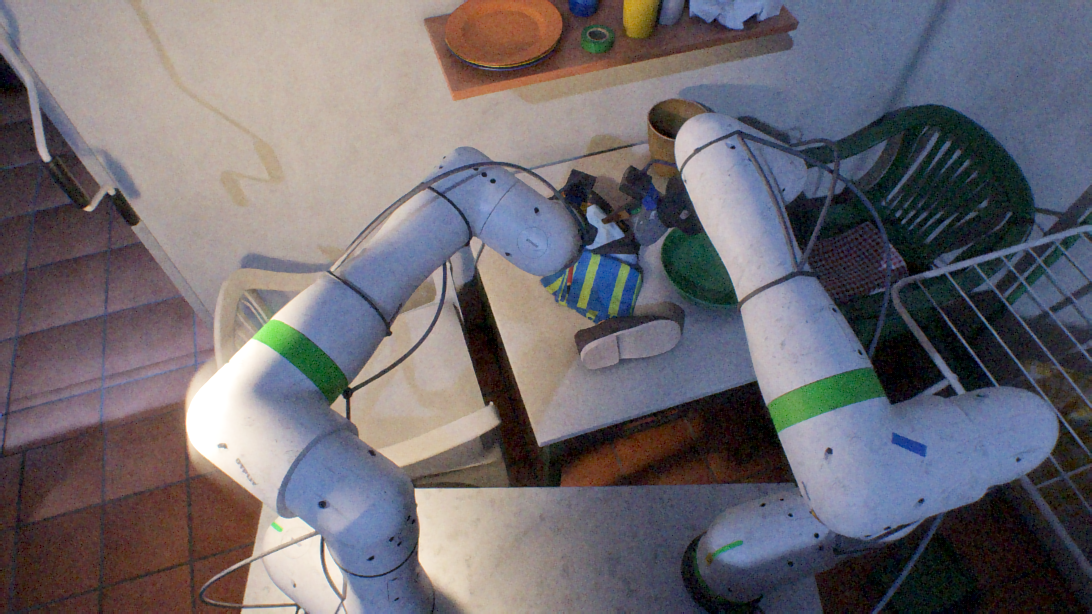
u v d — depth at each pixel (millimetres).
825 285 1817
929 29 1782
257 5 1198
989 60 1634
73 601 1805
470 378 1737
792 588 1222
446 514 1306
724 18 1267
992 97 1654
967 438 688
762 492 1323
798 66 1746
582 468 2008
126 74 1222
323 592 997
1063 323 1624
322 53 1313
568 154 1751
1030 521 1877
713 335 1420
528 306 1466
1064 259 1579
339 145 1504
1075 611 1761
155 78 1246
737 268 810
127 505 1955
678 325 1367
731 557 1023
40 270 2445
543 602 1215
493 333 2144
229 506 1952
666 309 1458
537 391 1352
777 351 746
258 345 767
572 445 2027
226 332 1343
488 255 1545
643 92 1656
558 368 1380
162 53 1212
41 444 2063
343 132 1479
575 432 1305
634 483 1980
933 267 2000
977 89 1690
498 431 1476
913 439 688
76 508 1950
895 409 724
